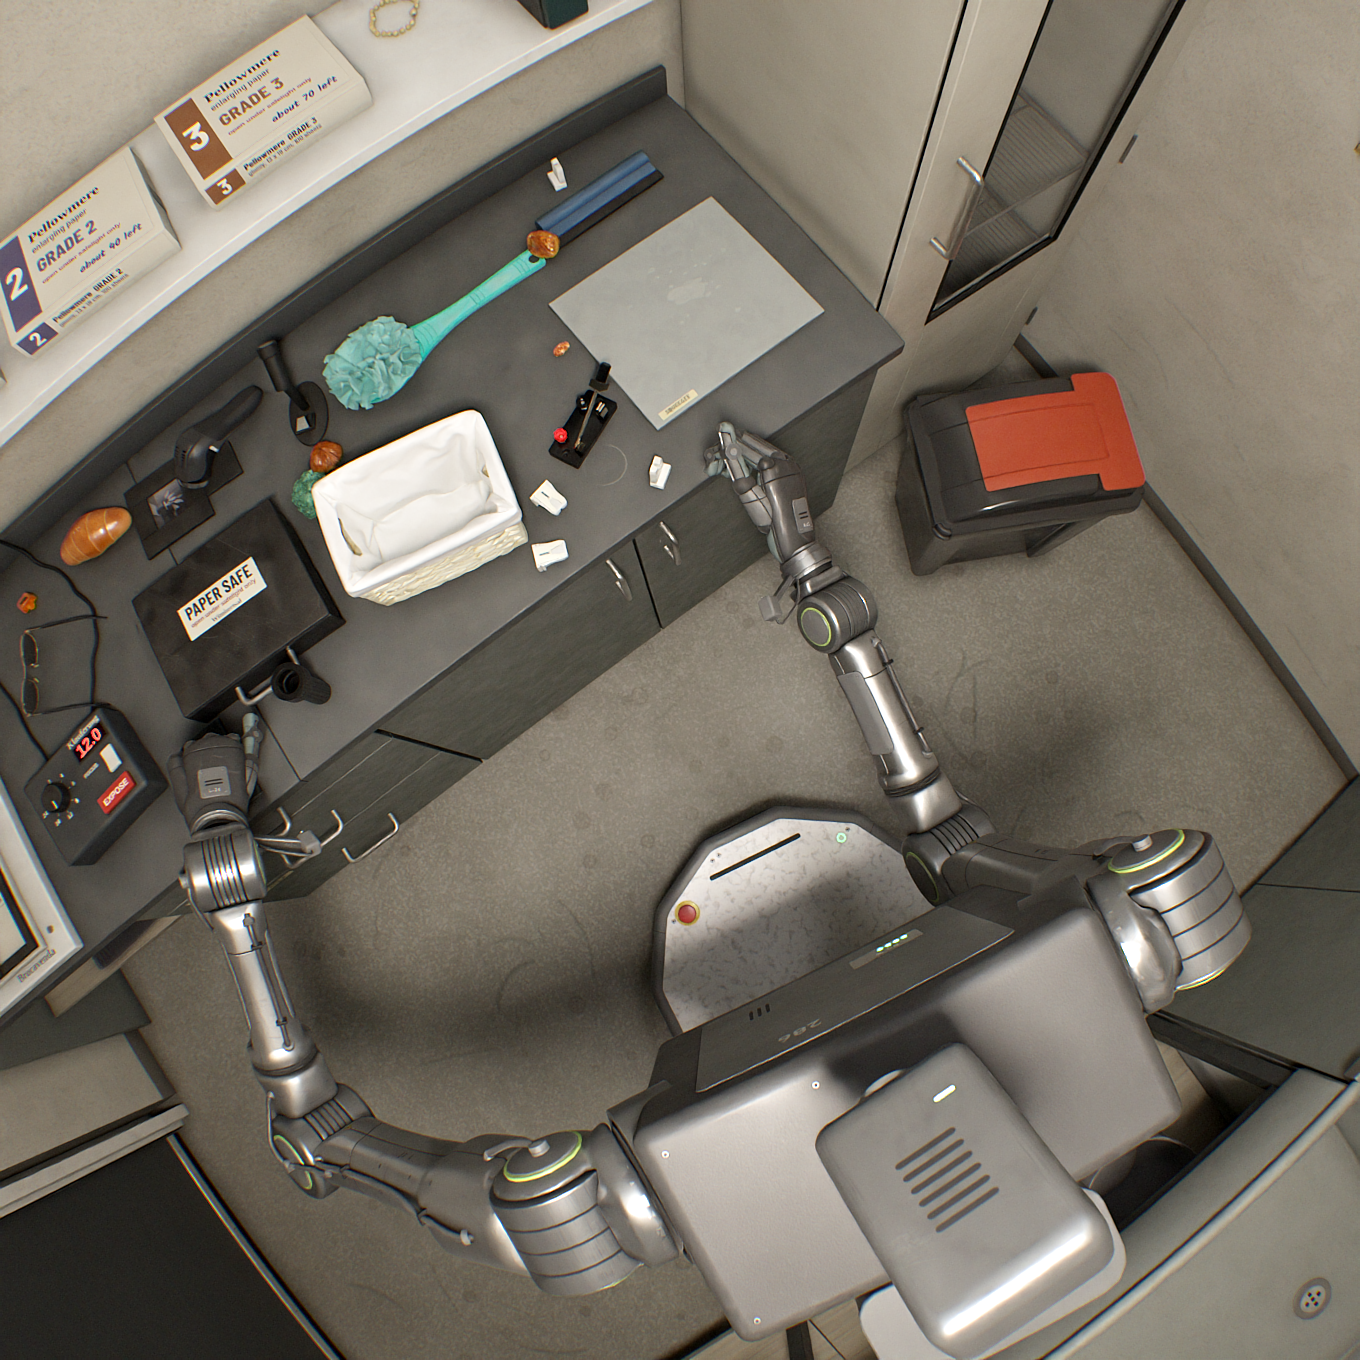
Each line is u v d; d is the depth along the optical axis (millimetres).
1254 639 2068
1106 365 1939
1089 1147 584
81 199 780
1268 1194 1141
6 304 760
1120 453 1628
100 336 795
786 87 1154
